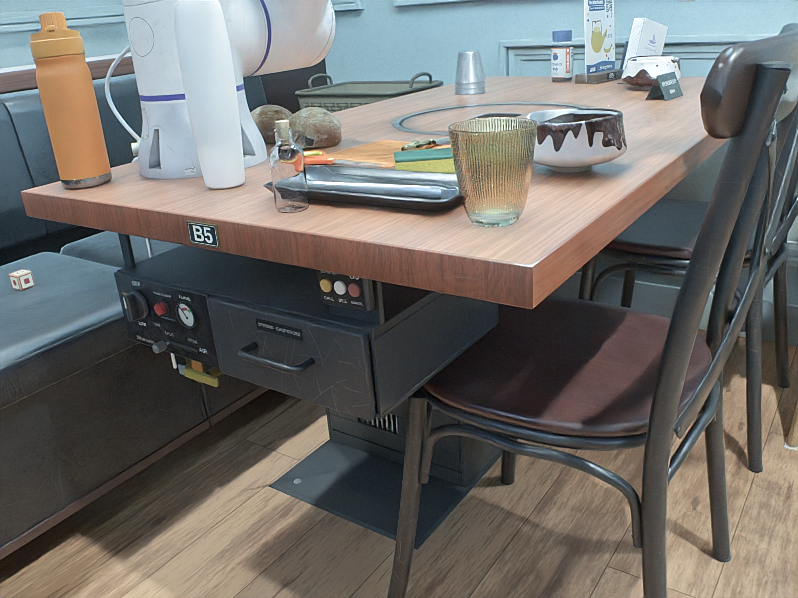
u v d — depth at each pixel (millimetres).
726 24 1777
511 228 686
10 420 1221
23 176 1674
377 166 1000
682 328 734
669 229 1541
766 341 1990
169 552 1358
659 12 1858
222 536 1393
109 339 1324
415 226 715
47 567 1335
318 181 840
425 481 1044
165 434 1518
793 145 854
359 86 2464
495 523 1376
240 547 1360
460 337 990
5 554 1244
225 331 951
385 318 840
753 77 608
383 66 2414
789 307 1922
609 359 1012
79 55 961
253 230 766
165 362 1487
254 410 1840
